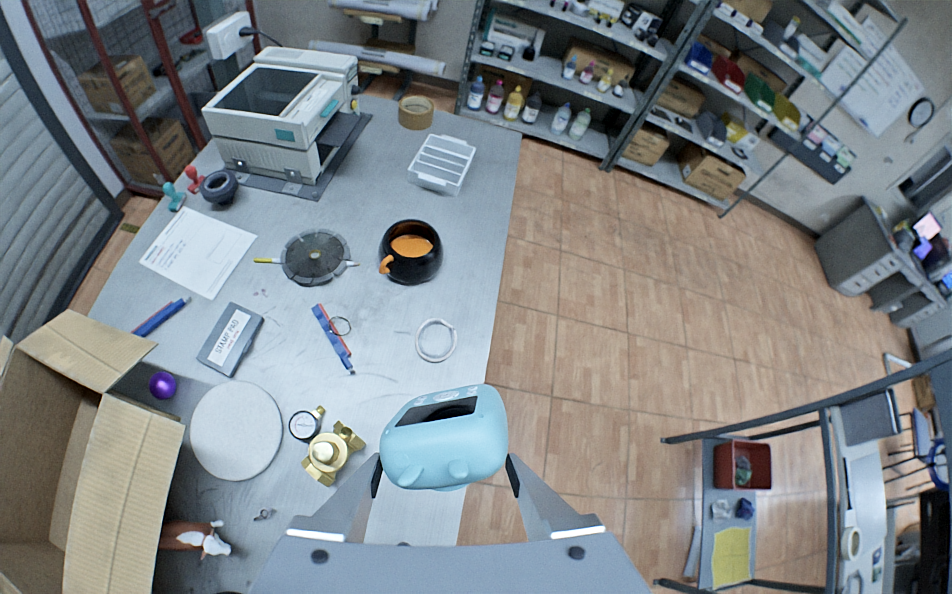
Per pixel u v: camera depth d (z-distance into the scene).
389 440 0.172
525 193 1.986
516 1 1.423
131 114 0.930
